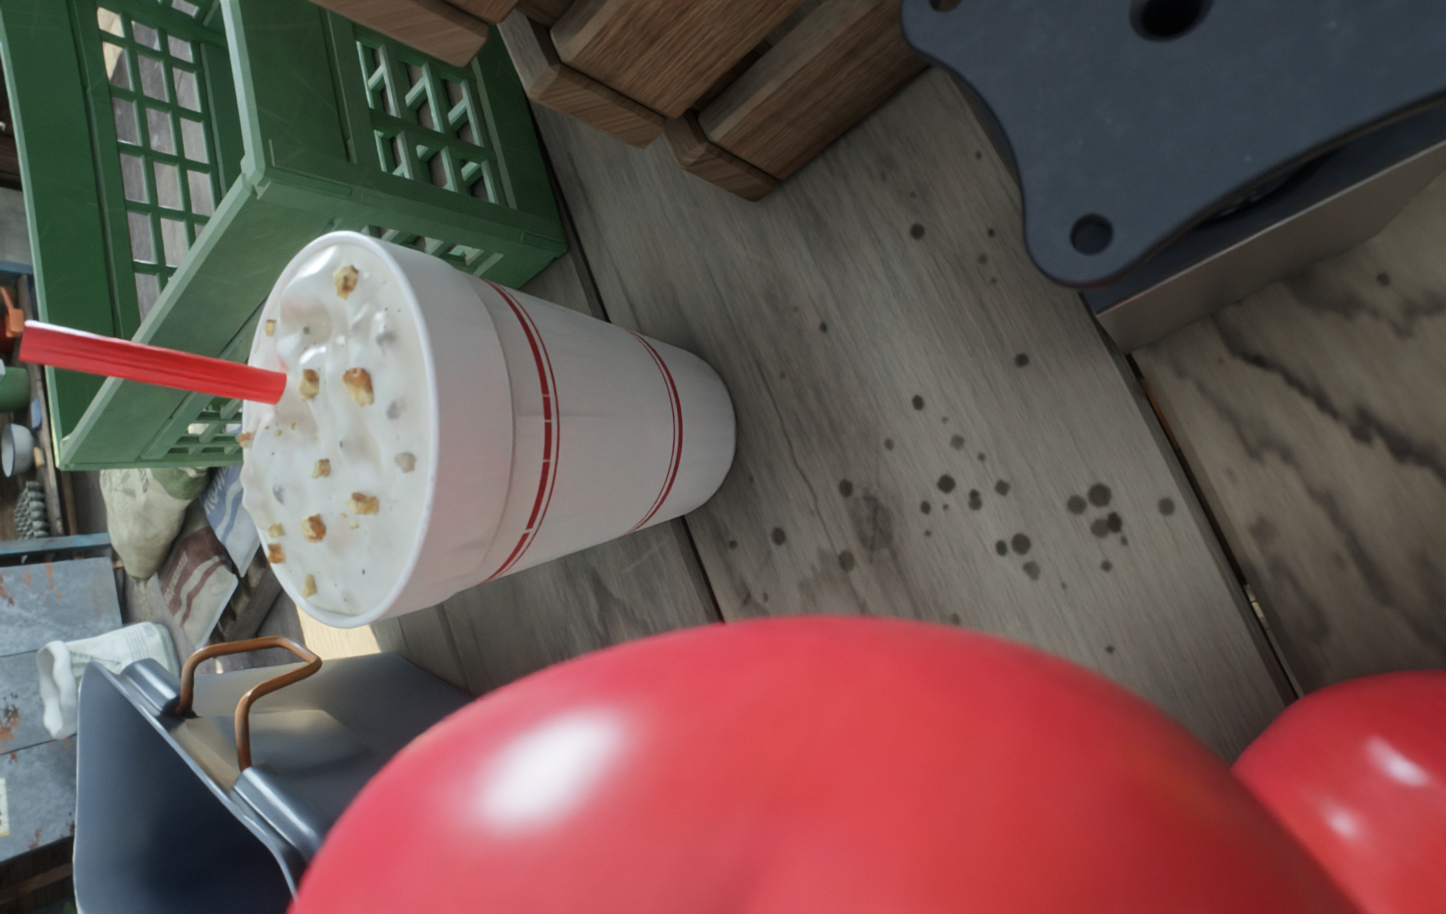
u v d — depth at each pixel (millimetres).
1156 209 97
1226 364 177
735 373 262
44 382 3681
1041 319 204
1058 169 104
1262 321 172
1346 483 163
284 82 218
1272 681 172
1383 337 159
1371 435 160
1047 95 105
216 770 225
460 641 355
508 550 176
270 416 170
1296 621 169
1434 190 154
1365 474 161
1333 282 164
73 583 2832
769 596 256
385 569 154
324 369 161
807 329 246
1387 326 158
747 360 260
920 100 222
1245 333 174
